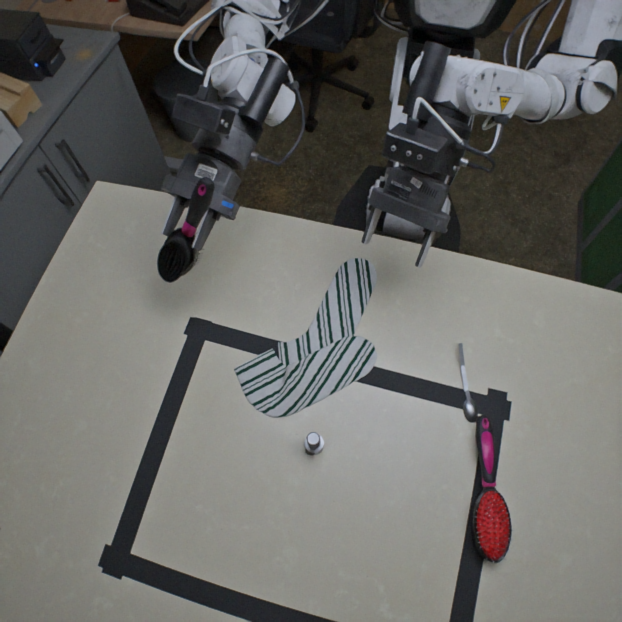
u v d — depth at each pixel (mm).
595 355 766
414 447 714
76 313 827
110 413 748
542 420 724
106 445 725
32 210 1170
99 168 1397
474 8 698
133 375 775
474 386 752
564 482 681
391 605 620
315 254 863
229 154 637
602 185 1608
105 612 621
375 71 2222
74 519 677
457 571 636
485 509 638
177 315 819
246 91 634
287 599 627
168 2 1209
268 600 627
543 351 773
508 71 547
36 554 655
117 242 889
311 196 1894
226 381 767
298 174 1945
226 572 644
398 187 639
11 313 1192
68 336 808
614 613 602
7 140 1021
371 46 2311
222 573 644
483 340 785
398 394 750
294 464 709
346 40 1614
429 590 627
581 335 783
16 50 1093
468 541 652
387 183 644
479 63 530
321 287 835
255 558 652
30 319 824
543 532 652
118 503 687
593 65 624
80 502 688
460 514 670
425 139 522
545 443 708
